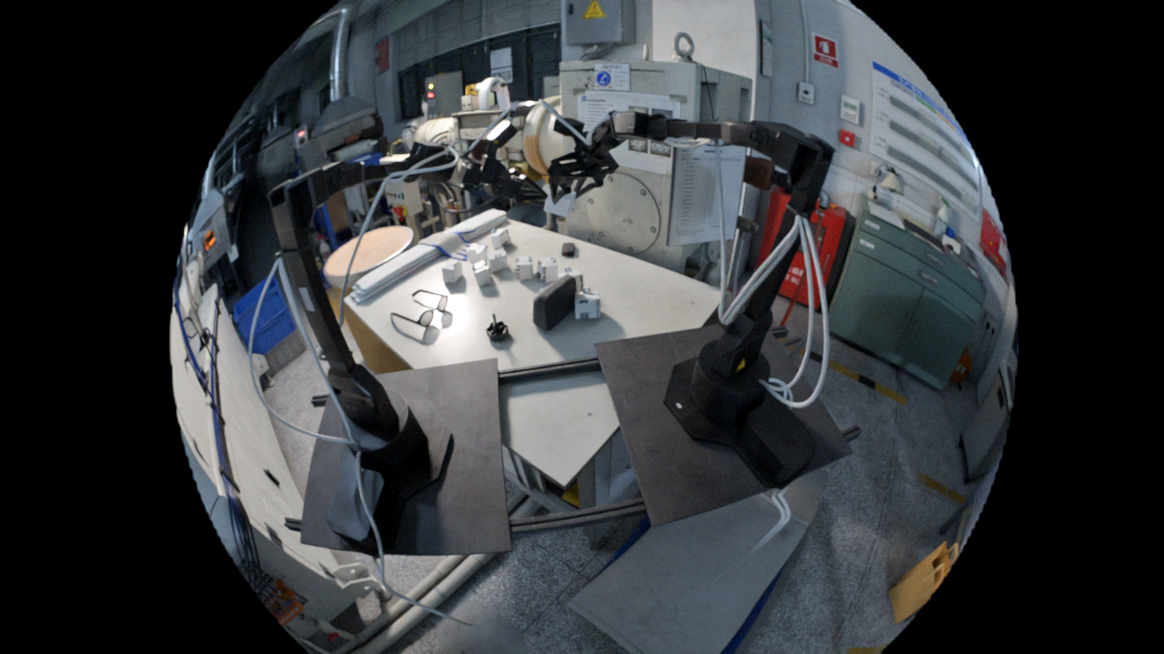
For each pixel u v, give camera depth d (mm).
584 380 702
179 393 259
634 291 922
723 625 700
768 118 1769
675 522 964
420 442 529
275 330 1607
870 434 1354
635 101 813
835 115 1474
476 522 460
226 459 465
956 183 1046
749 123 360
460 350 768
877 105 1218
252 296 1560
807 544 1027
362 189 2132
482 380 666
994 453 732
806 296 2025
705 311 859
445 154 564
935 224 1305
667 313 854
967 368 1361
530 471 1045
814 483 1120
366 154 2386
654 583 808
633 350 723
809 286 352
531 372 690
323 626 524
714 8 1215
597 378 705
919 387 1529
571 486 1107
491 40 2637
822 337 1882
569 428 619
